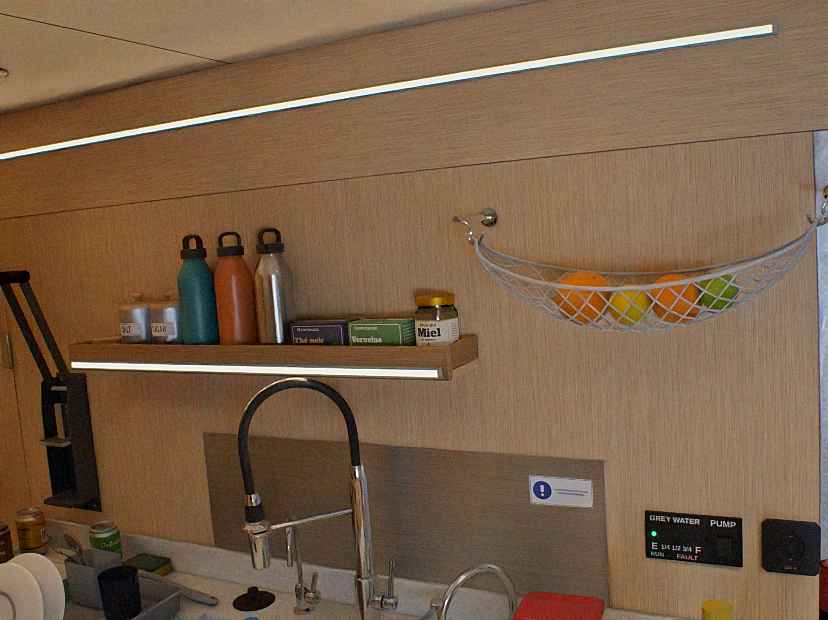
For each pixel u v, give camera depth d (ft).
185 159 5.267
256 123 4.969
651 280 3.988
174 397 5.578
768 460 3.833
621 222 4.020
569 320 3.570
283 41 4.536
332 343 4.561
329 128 4.732
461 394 4.551
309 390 5.034
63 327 6.026
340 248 4.800
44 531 6.165
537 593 3.664
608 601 4.281
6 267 6.257
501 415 4.454
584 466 4.251
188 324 5.000
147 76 5.165
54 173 5.868
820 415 3.700
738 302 3.464
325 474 5.039
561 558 4.376
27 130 5.952
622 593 4.256
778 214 3.680
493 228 4.339
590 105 4.018
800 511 3.791
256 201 5.042
